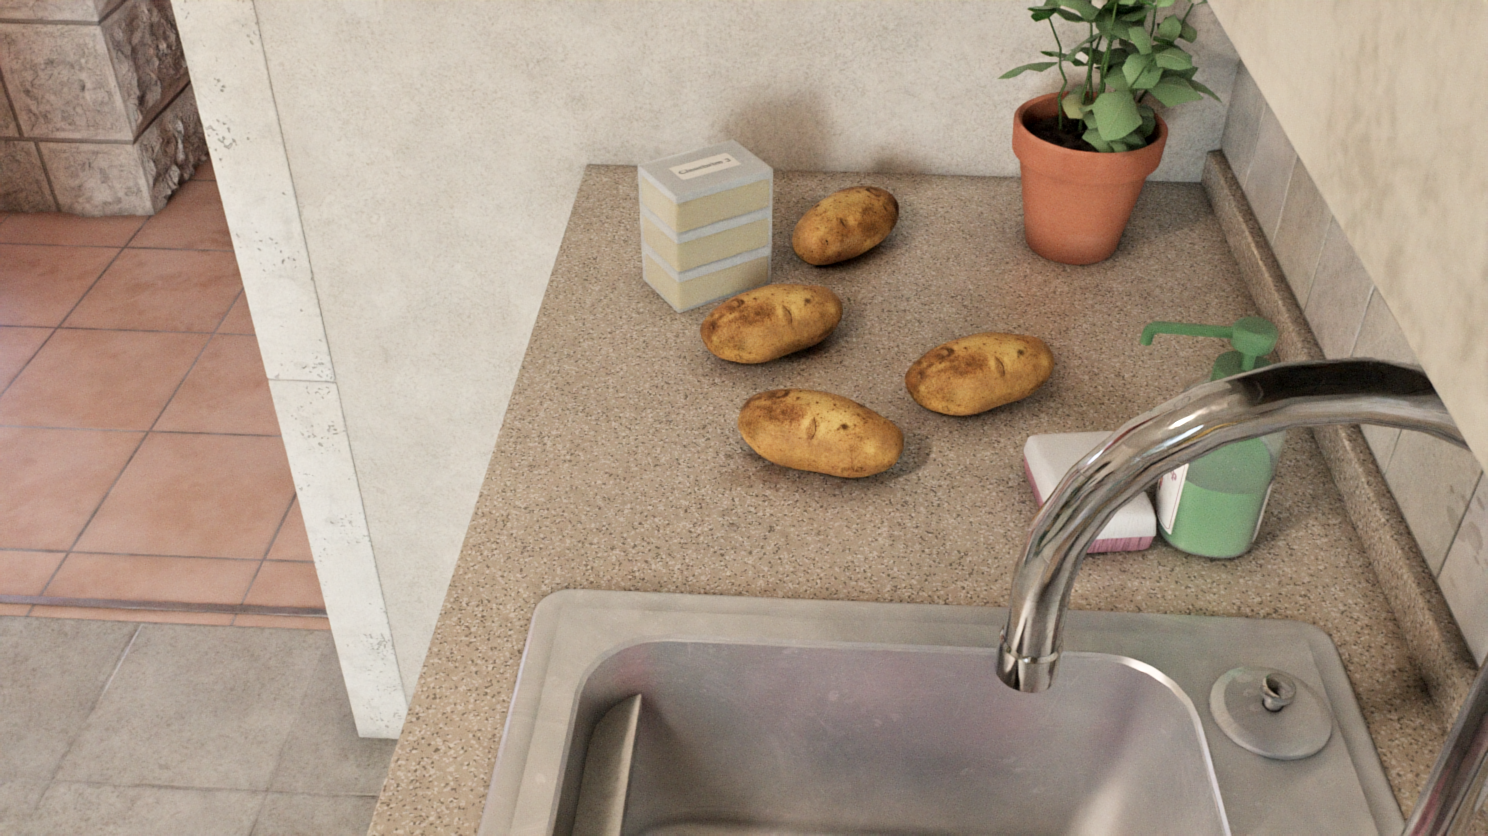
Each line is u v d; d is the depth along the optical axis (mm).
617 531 926
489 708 802
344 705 1965
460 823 738
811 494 958
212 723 1938
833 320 1082
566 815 768
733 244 1135
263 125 1353
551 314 1141
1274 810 743
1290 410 455
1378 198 153
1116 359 1092
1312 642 841
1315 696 800
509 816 737
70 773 1867
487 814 737
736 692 866
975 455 993
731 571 896
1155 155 1139
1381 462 917
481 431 1576
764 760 899
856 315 1142
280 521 2281
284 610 2110
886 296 1166
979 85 1289
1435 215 139
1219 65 1265
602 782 810
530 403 1042
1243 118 1239
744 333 1048
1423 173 142
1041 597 513
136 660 2032
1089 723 863
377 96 1331
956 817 918
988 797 906
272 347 1517
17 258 2957
